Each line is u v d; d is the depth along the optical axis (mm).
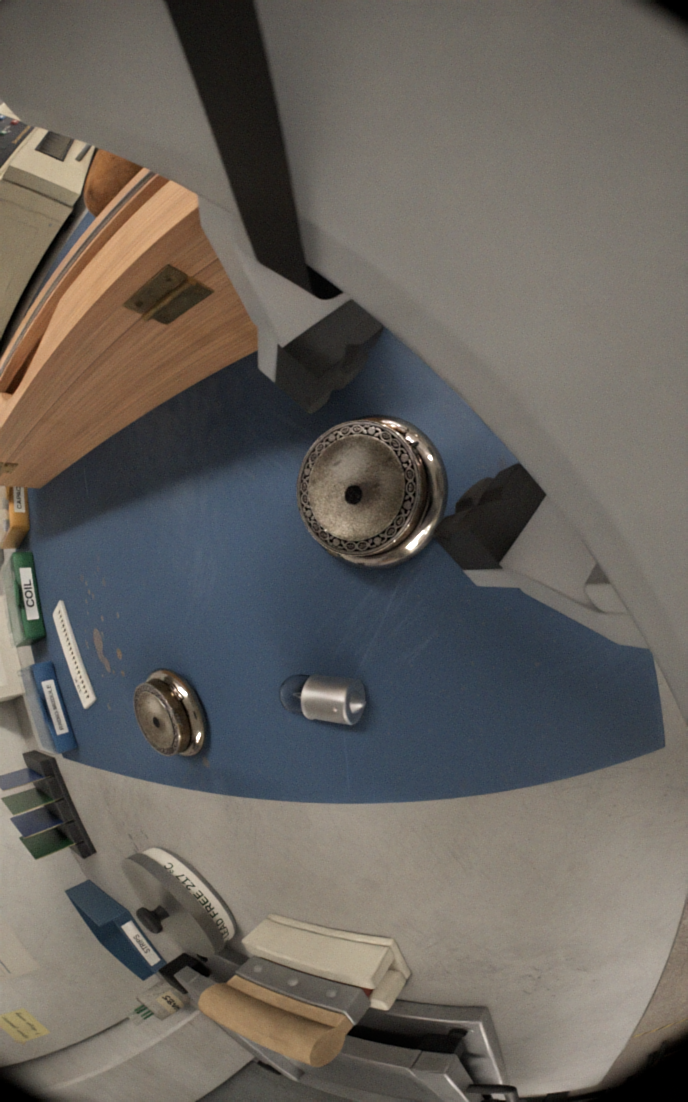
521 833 92
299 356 58
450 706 107
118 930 319
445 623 109
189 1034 207
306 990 89
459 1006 84
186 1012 252
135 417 195
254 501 149
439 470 104
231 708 157
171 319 116
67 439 202
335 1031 61
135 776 210
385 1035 89
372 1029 95
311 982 95
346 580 127
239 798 159
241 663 153
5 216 277
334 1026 64
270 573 144
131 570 198
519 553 57
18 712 404
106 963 270
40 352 127
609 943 58
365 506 108
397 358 117
